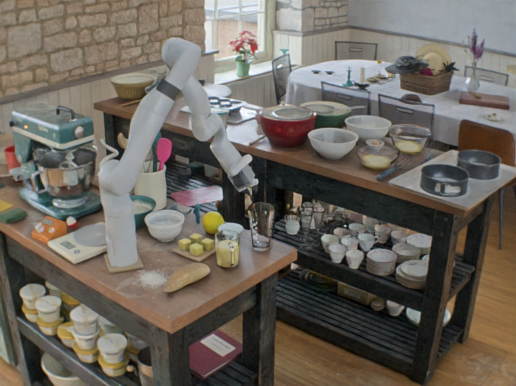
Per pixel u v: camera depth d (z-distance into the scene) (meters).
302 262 3.208
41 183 2.491
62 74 4.448
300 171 3.071
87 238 2.157
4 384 2.842
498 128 3.997
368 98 4.854
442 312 2.806
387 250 3.045
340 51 7.065
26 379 2.745
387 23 6.820
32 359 2.707
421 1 6.480
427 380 2.930
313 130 3.073
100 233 2.194
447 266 2.686
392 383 2.956
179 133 3.462
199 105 2.084
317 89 5.140
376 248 3.240
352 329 3.211
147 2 4.880
